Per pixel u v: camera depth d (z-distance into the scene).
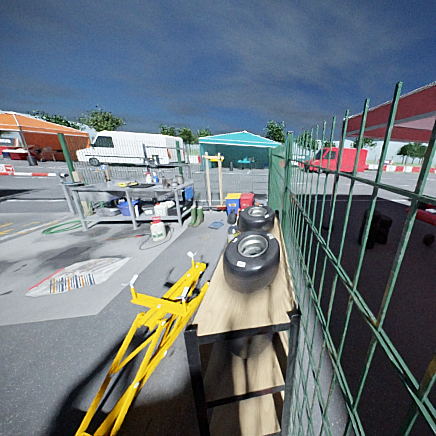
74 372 0.931
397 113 1.460
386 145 0.166
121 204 2.614
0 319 1.178
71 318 1.213
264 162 12.924
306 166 12.148
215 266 1.838
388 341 0.162
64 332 1.122
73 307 1.293
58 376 0.912
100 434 0.700
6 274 1.566
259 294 0.493
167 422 0.781
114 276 1.617
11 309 1.250
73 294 1.402
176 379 0.927
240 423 0.573
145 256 1.933
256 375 0.506
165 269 1.749
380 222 2.475
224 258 0.508
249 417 0.587
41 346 1.039
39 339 1.075
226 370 0.513
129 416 0.792
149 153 9.056
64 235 2.263
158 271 1.716
